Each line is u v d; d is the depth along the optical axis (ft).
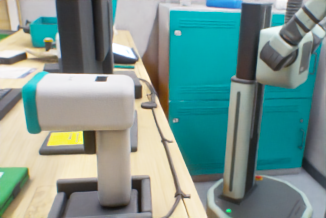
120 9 7.613
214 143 7.573
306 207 5.733
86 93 1.180
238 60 5.079
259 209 5.606
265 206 5.693
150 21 7.846
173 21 6.478
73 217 1.301
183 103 7.081
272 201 5.839
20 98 3.011
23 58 4.427
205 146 7.545
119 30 7.755
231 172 5.623
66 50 1.430
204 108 7.225
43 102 1.162
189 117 7.219
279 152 8.064
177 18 6.477
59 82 1.202
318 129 8.102
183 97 7.037
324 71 7.789
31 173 1.899
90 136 1.315
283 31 4.076
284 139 7.973
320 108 7.991
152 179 1.901
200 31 6.661
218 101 7.252
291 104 7.698
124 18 7.695
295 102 7.705
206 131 7.426
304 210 5.651
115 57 4.526
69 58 1.443
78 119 1.201
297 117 7.852
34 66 4.160
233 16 6.715
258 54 4.766
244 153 5.467
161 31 7.482
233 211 5.517
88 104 1.189
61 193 1.522
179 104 7.068
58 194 1.514
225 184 5.754
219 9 6.673
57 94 1.164
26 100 1.148
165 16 6.855
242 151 5.443
